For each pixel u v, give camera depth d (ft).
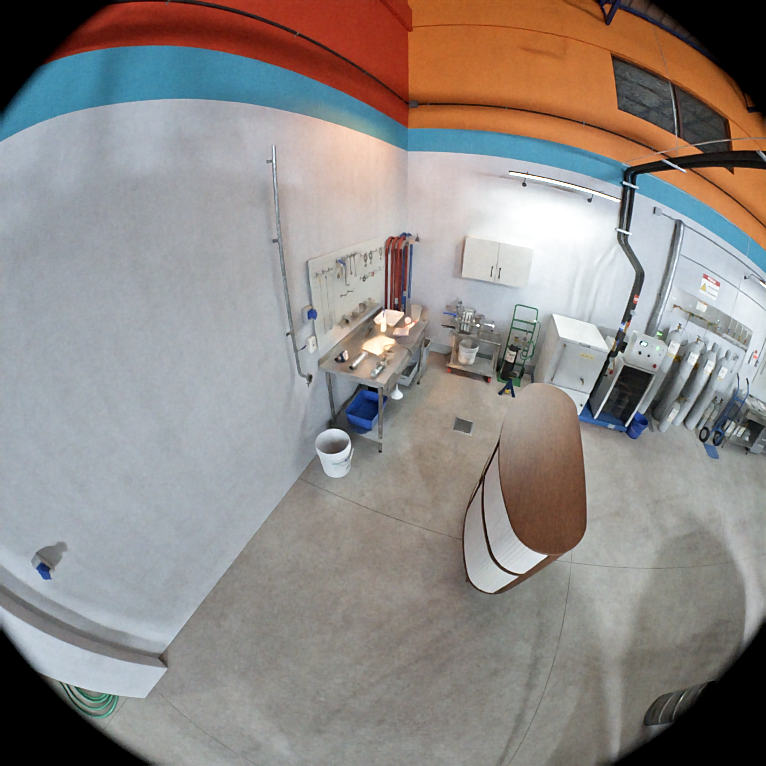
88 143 1.183
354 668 3.661
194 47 1.429
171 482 3.841
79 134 0.977
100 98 0.882
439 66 6.478
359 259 8.181
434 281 12.158
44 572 0.975
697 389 7.507
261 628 4.237
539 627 4.048
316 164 5.228
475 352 12.057
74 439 2.119
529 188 8.336
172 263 3.180
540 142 7.069
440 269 11.741
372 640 4.273
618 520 5.996
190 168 2.786
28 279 1.200
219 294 4.190
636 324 8.885
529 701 2.377
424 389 11.660
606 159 6.173
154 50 0.955
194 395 4.161
